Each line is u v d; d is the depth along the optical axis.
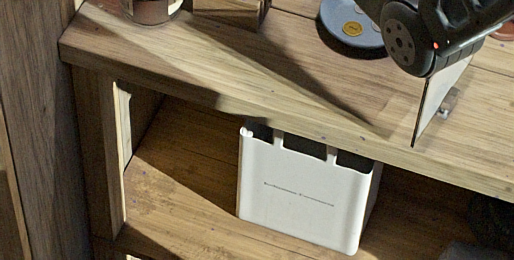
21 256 1.666
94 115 1.650
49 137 1.608
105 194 1.797
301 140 1.903
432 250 1.886
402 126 1.437
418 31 1.199
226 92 1.470
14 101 1.456
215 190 1.956
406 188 1.958
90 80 1.592
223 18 1.531
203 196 1.949
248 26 1.524
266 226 1.906
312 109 1.453
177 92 1.505
